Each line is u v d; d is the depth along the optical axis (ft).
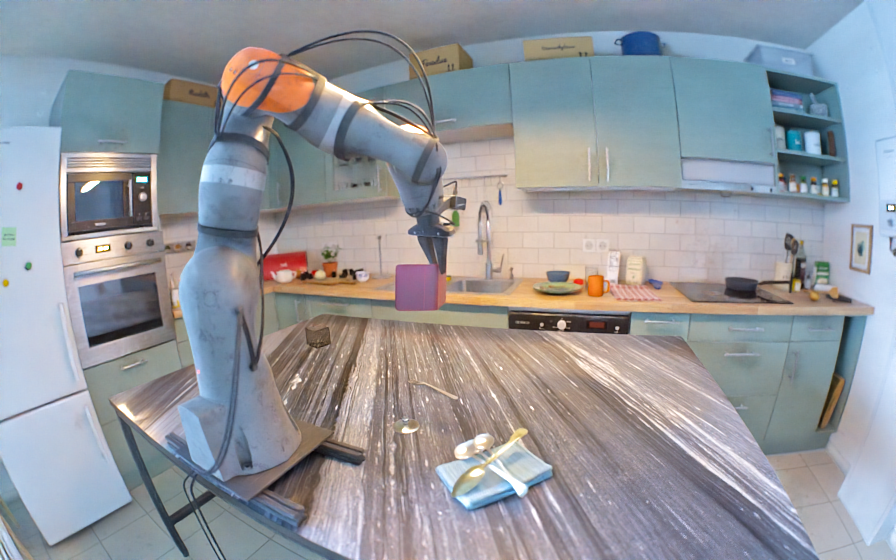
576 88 5.491
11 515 1.844
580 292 5.816
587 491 1.922
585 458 2.261
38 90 3.089
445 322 6.235
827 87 3.701
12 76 2.400
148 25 3.909
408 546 1.595
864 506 2.013
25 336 2.522
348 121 2.140
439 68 6.420
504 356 4.332
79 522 2.687
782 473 3.917
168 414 2.713
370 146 2.259
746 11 3.861
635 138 5.285
